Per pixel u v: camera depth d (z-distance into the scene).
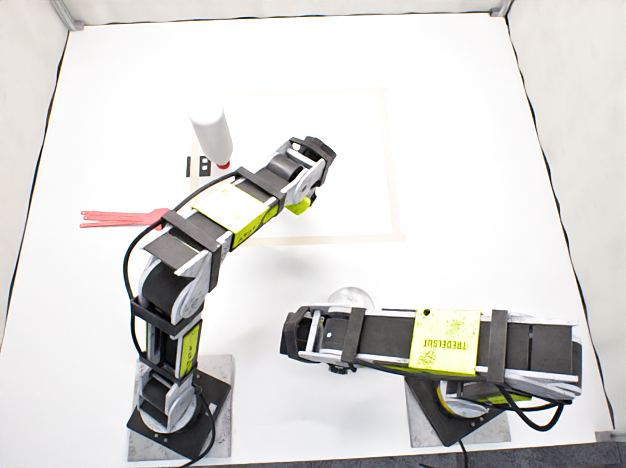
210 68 1.198
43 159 1.091
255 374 0.907
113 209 1.041
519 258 1.003
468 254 1.006
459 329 0.514
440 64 1.208
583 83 0.928
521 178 1.079
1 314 0.932
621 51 0.814
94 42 1.231
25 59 1.050
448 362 0.504
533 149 1.110
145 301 0.584
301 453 0.853
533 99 1.148
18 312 0.949
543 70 1.087
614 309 0.863
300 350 0.656
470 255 1.005
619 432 0.823
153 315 0.568
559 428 0.871
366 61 1.210
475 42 1.239
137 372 0.890
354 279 0.982
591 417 0.879
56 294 0.965
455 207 1.049
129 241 1.012
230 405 0.872
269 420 0.874
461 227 1.030
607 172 0.868
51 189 1.060
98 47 1.225
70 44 1.229
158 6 1.213
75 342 0.927
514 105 1.159
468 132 1.127
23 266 0.988
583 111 0.941
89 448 0.852
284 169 0.696
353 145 1.110
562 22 0.991
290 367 0.912
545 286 0.979
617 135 0.839
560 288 0.977
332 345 0.585
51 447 0.852
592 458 1.527
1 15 0.963
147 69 1.196
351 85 1.179
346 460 1.523
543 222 1.036
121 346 0.925
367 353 0.565
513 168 1.089
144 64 1.202
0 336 0.922
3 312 0.939
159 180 1.070
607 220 0.875
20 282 0.974
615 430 0.835
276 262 0.996
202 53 1.217
